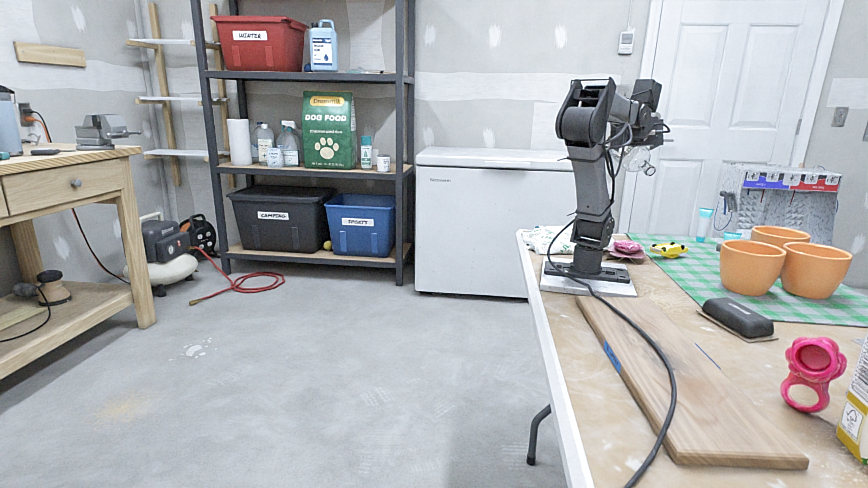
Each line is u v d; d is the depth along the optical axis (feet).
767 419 1.942
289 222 9.693
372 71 9.953
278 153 9.298
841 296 3.358
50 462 4.872
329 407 5.842
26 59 7.582
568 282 3.402
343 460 4.994
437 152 8.783
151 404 5.818
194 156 10.921
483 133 10.085
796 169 8.056
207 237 10.692
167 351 7.021
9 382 6.187
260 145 9.471
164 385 6.202
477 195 8.445
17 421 5.463
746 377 2.350
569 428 1.963
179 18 10.052
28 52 7.609
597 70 9.490
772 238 3.696
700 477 1.710
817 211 8.179
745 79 9.270
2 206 5.198
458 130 10.123
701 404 2.029
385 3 9.540
